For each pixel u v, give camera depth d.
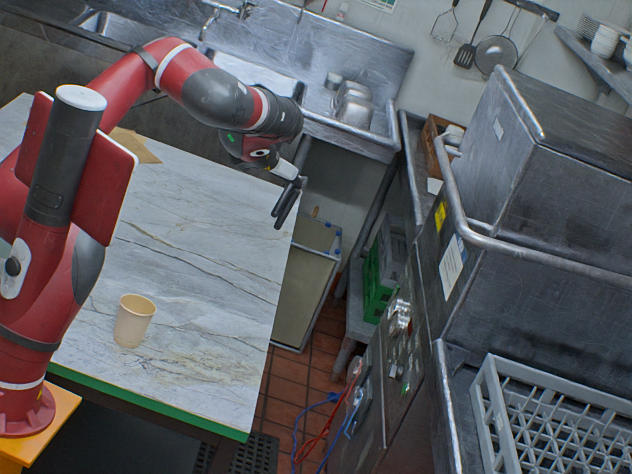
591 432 2.101
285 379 3.524
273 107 1.943
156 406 1.841
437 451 1.841
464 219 2.073
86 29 3.215
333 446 2.731
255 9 3.776
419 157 3.578
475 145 2.459
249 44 3.831
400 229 4.163
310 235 3.856
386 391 2.451
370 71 3.854
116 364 1.893
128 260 2.301
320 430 3.298
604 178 1.986
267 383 3.455
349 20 3.831
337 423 2.904
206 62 1.799
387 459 2.272
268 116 1.927
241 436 1.854
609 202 2.005
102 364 1.874
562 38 3.616
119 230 2.425
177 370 1.956
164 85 1.807
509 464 1.687
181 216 2.638
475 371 2.166
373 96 3.893
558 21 3.794
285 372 3.563
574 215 2.020
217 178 2.987
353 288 3.831
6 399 1.606
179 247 2.464
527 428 1.972
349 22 3.834
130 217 2.516
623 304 2.095
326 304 4.197
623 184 1.989
